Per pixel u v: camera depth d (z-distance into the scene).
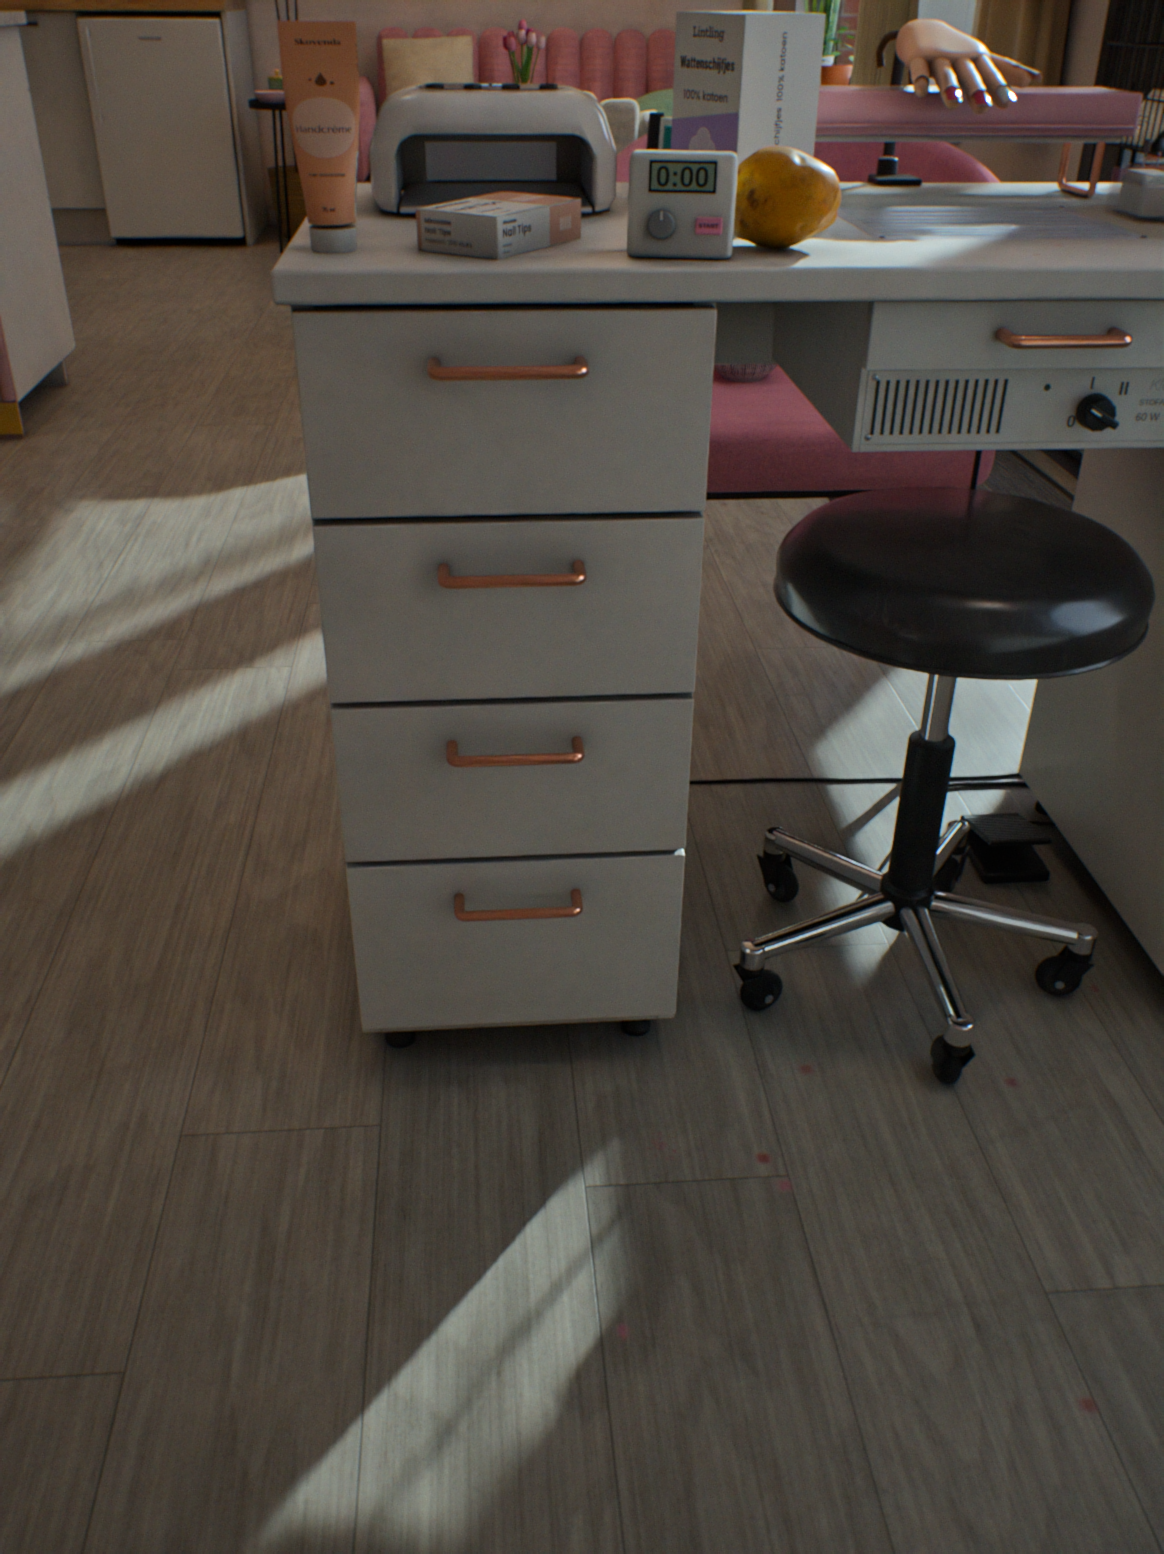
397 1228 1.185
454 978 1.297
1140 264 1.005
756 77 1.101
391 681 1.127
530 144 1.297
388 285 0.961
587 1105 1.318
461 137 1.289
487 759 1.135
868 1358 1.076
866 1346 1.086
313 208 0.997
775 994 1.430
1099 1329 1.101
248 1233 1.178
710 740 1.959
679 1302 1.121
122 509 2.794
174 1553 0.936
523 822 1.211
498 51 5.645
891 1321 1.106
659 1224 1.191
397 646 1.111
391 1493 0.976
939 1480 0.988
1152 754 1.443
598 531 1.073
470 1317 1.106
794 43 1.108
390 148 1.144
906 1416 1.032
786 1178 1.239
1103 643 1.132
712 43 1.108
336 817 1.769
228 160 5.409
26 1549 0.937
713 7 5.812
